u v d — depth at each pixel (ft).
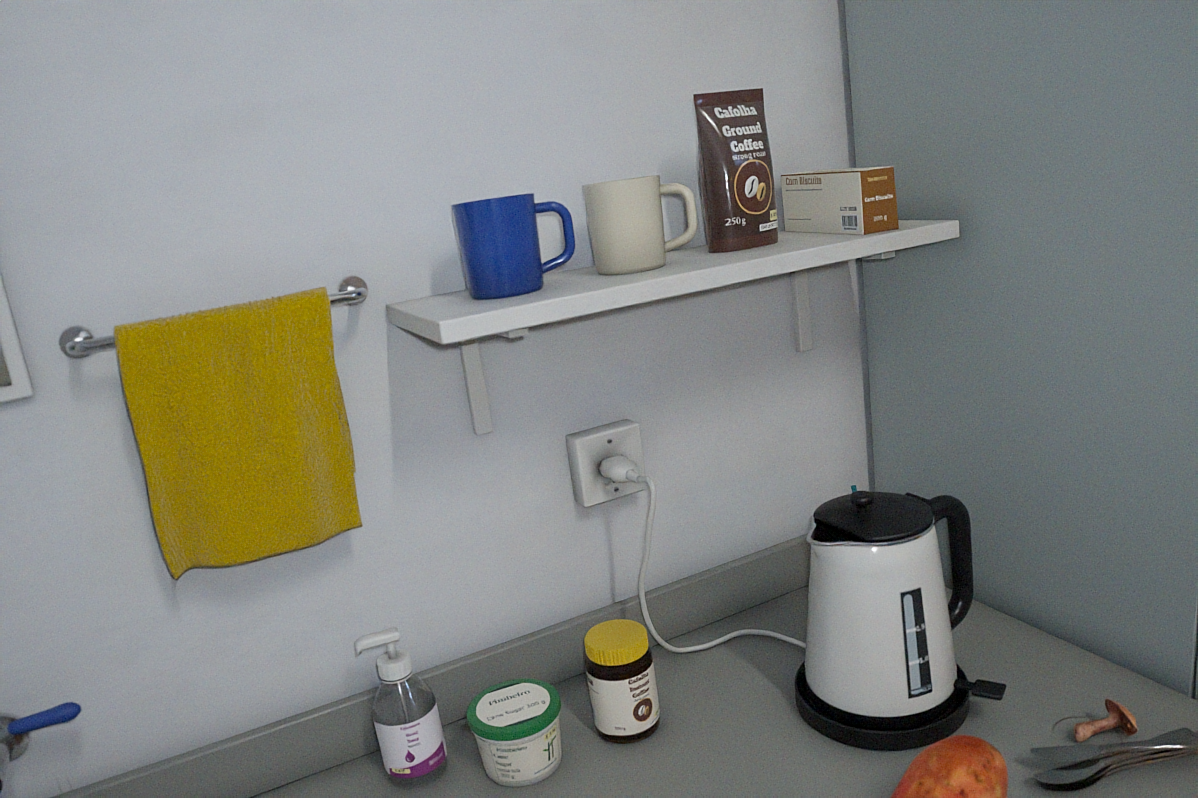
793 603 3.843
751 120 3.141
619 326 3.441
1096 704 2.889
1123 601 3.042
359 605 3.172
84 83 2.524
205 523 2.680
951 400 3.571
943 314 3.505
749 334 3.716
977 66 3.088
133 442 2.752
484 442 3.277
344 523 2.905
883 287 3.773
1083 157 2.809
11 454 2.605
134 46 2.564
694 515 3.752
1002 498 3.442
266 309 2.655
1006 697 3.002
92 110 2.546
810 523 4.047
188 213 2.711
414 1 2.896
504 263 2.722
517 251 2.727
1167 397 2.737
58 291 2.589
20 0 2.416
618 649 2.968
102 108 2.557
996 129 3.081
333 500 2.864
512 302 2.635
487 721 2.895
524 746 2.856
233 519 2.698
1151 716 2.786
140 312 2.699
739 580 3.794
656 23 3.289
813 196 3.395
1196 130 2.468
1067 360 3.040
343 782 3.042
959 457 3.600
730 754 2.926
